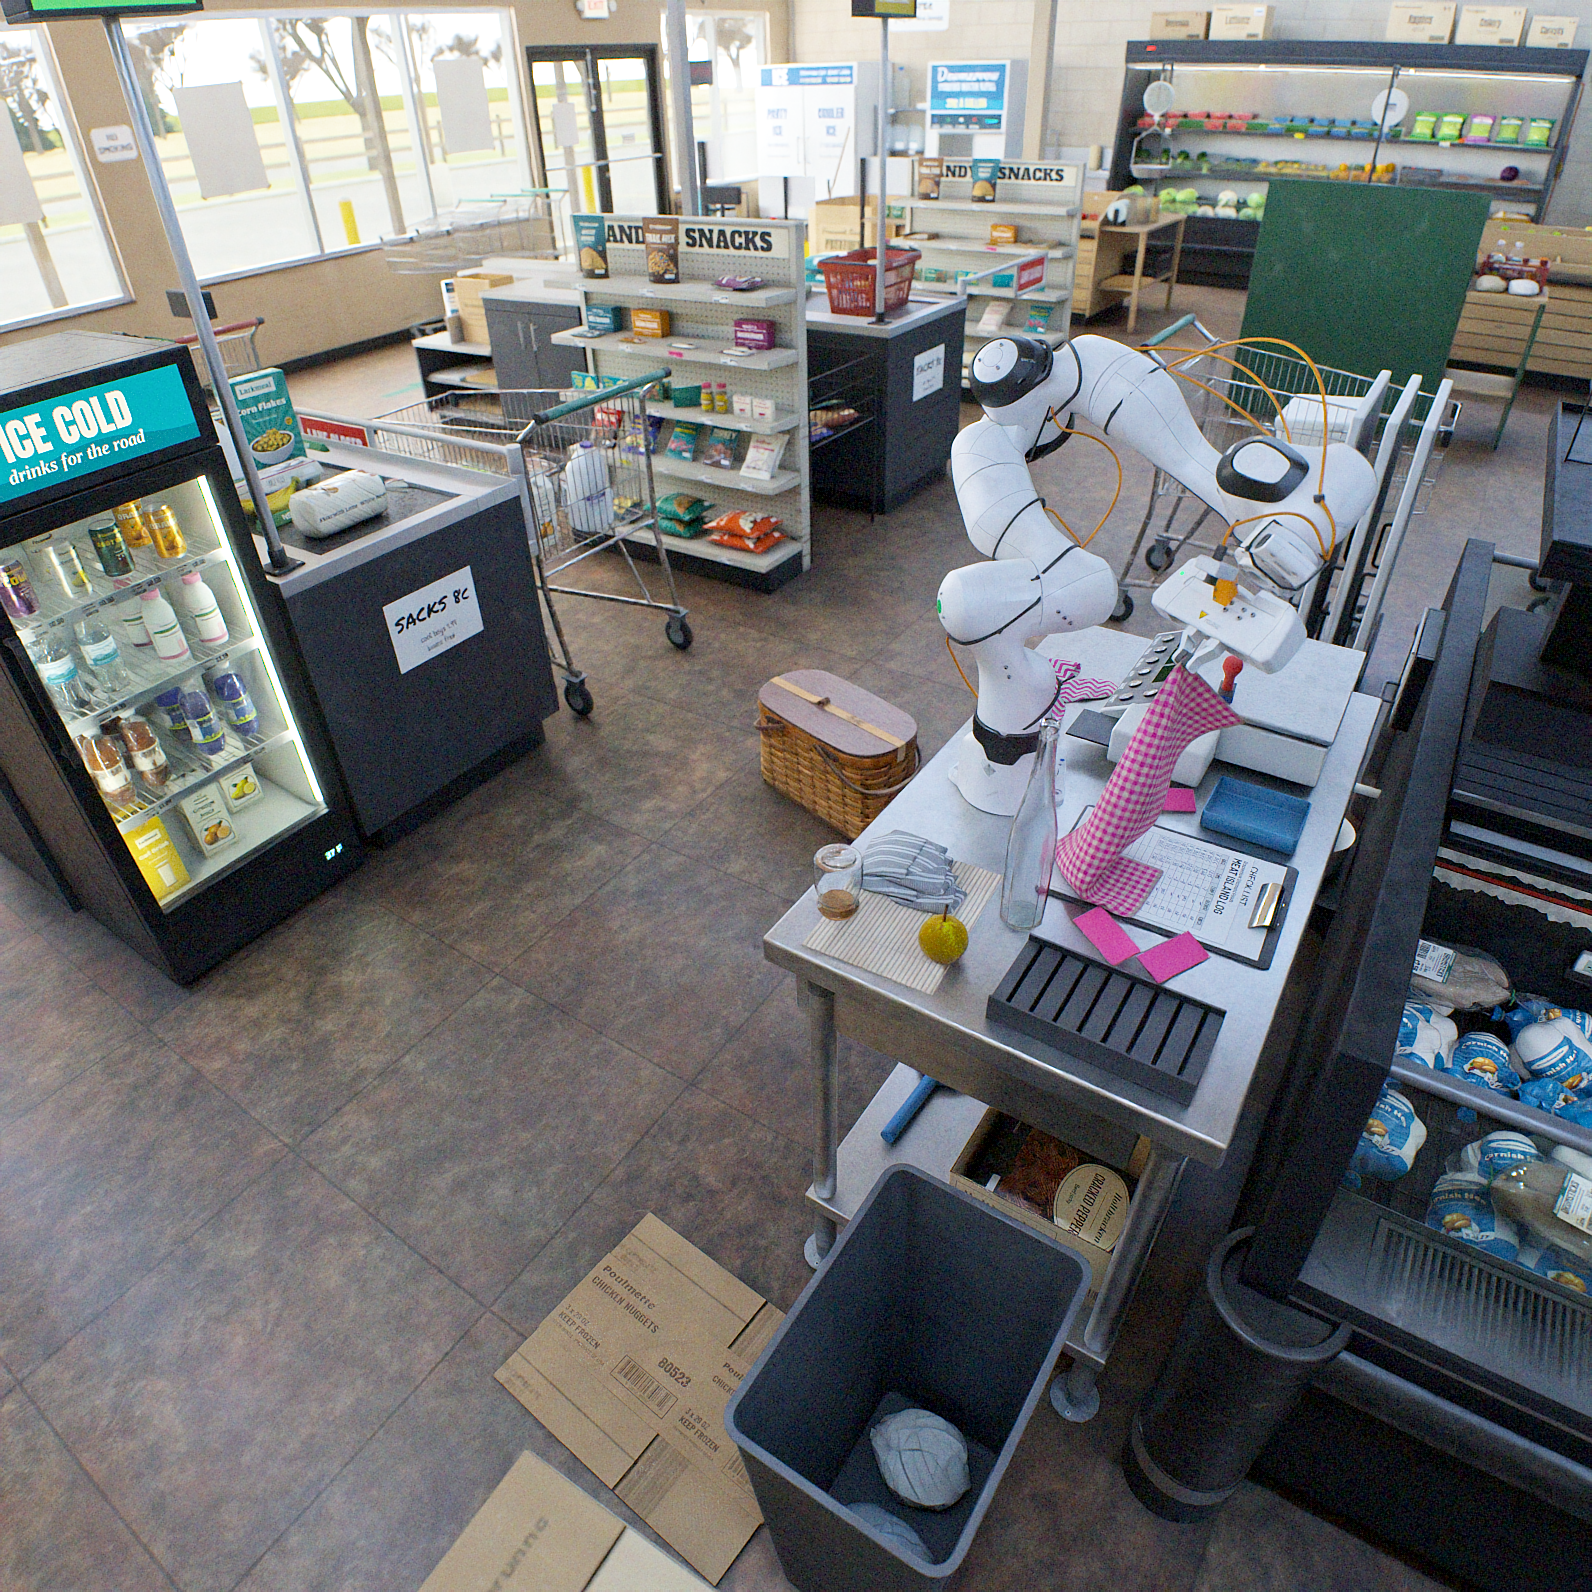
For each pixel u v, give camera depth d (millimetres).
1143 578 4181
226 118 6782
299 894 2663
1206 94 9162
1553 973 1604
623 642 3863
